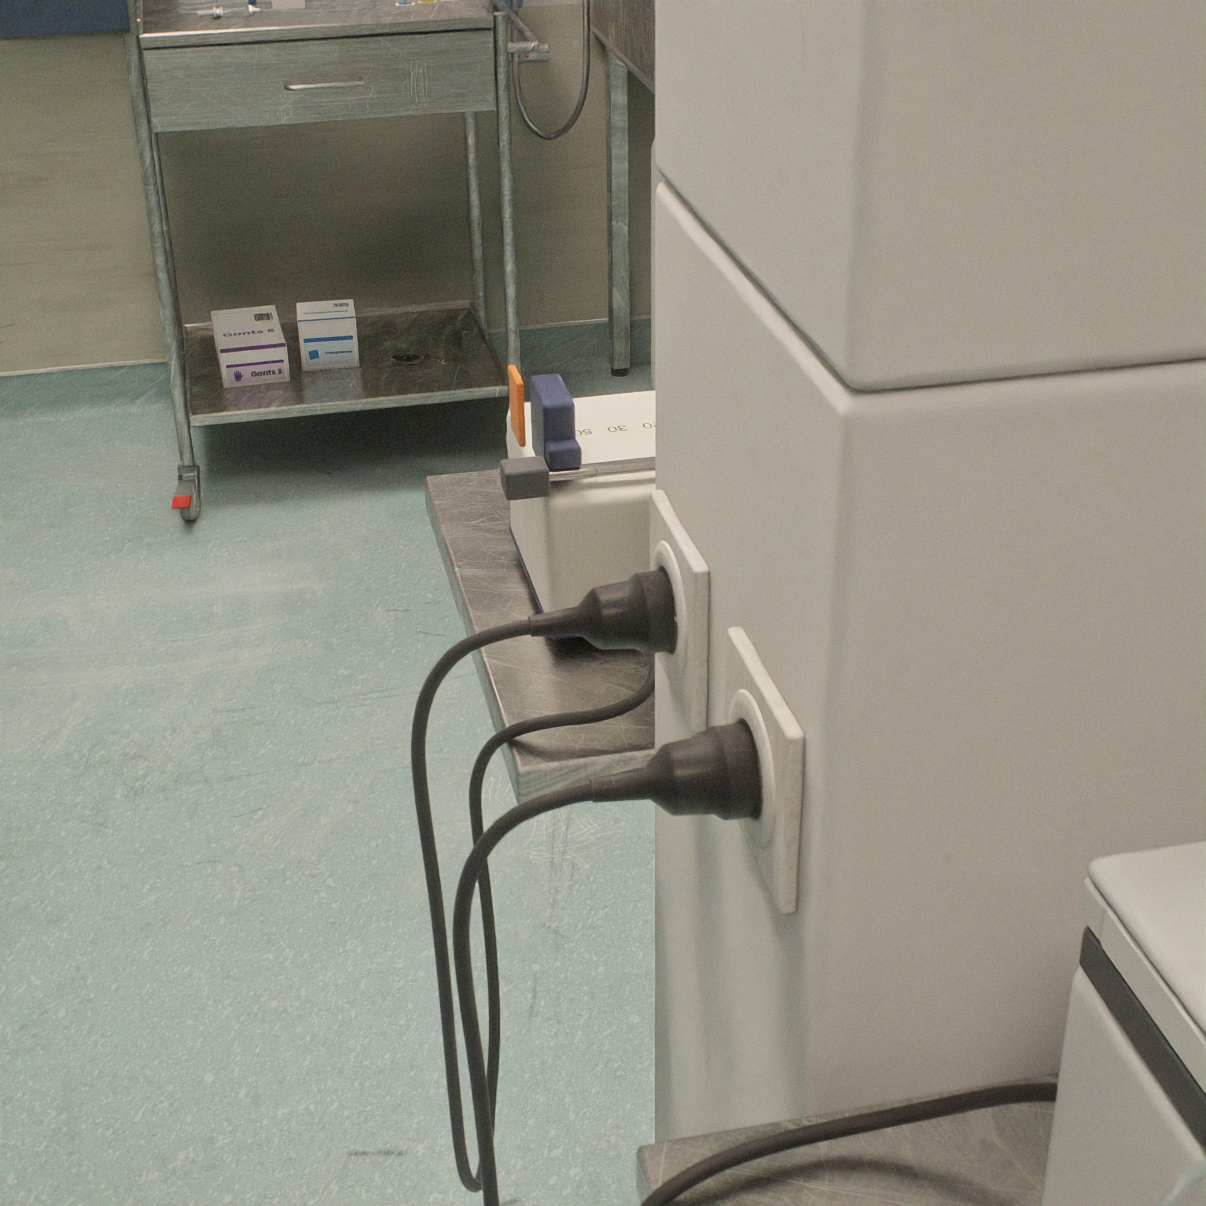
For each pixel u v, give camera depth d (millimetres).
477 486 1222
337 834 2566
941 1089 730
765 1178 691
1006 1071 733
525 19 3698
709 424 748
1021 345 579
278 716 2835
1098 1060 575
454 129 3771
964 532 608
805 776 670
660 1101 1031
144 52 3046
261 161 3716
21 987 2293
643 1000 2259
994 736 651
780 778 678
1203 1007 507
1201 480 619
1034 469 602
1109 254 571
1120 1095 562
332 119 3164
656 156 784
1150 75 546
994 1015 717
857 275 559
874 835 661
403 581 3214
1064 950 709
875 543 602
